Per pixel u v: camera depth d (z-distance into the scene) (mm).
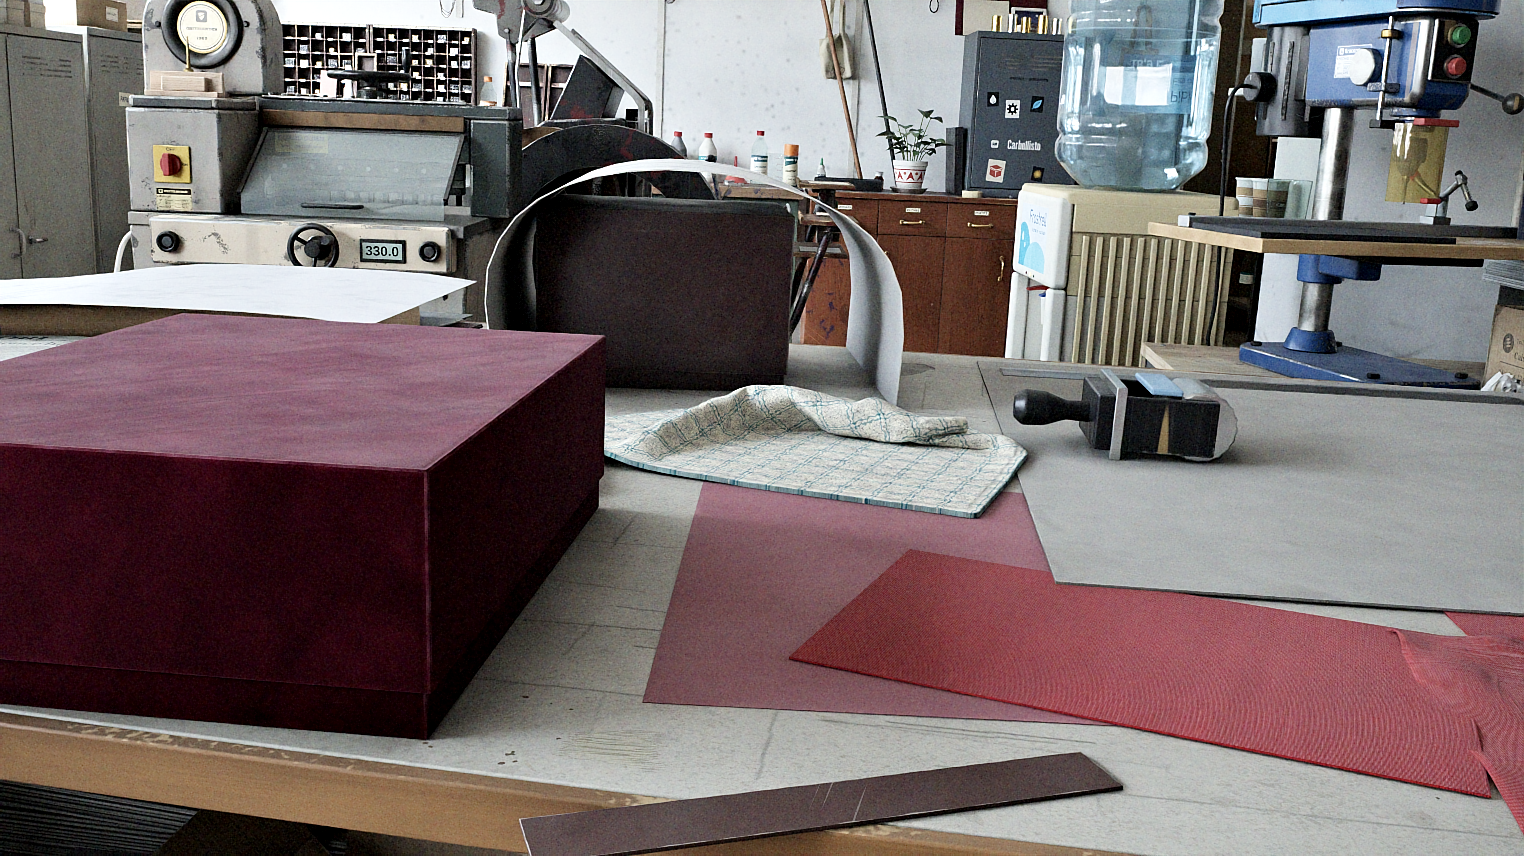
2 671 620
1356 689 707
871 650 734
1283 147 2630
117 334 885
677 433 1163
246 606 599
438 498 595
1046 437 1280
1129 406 1187
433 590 595
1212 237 1789
